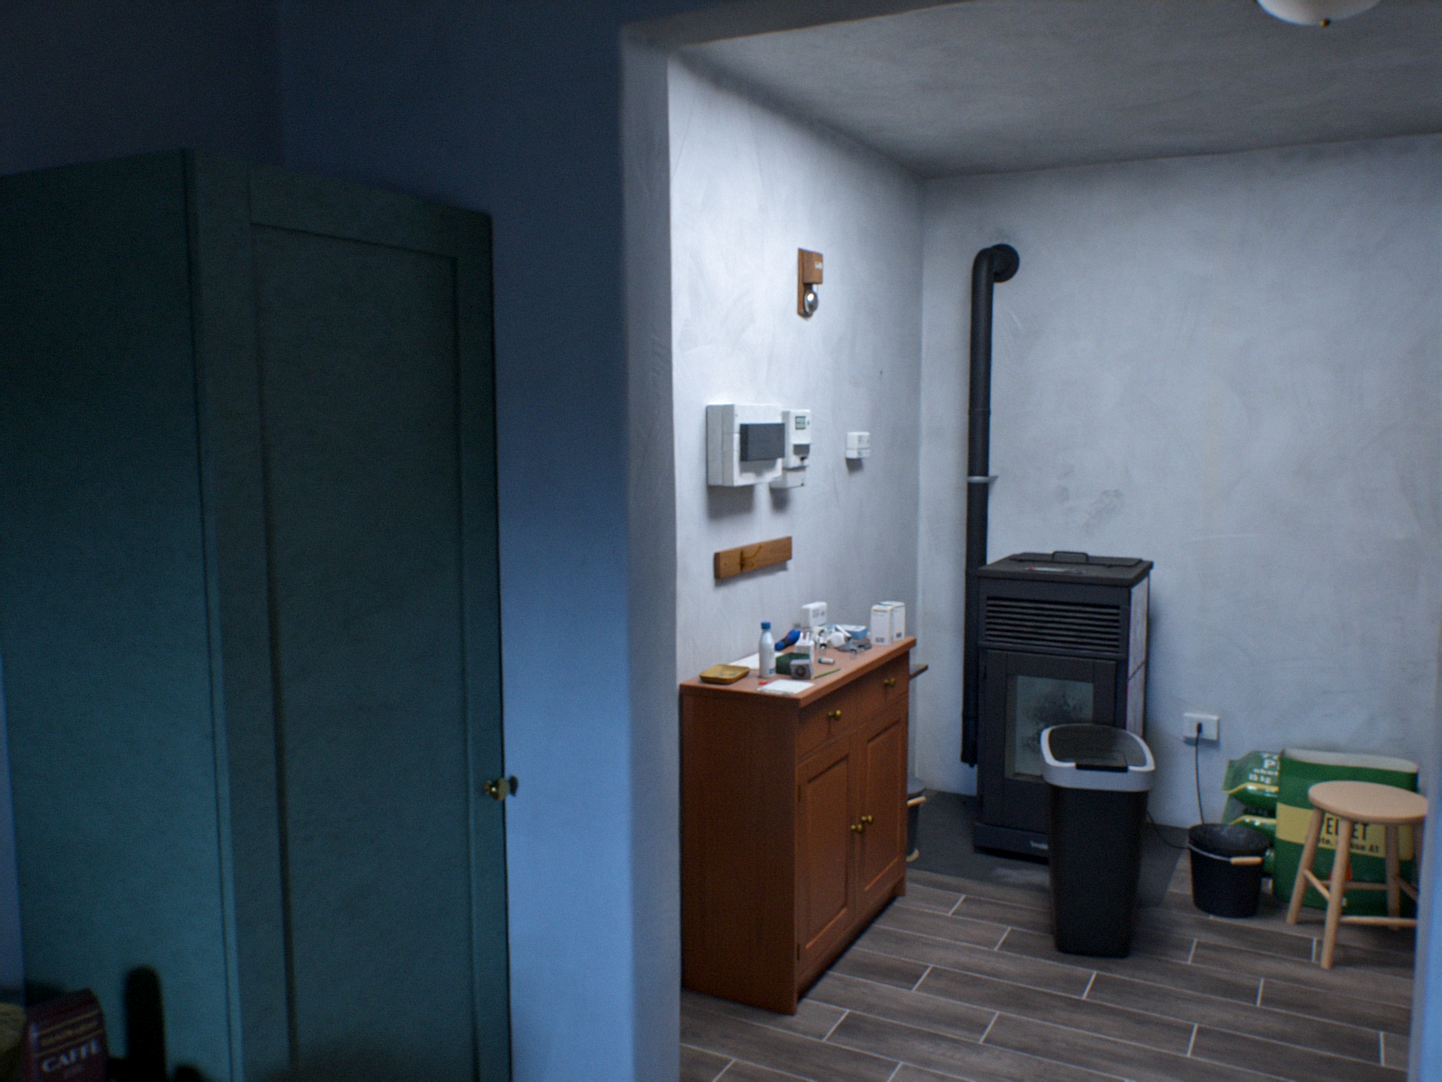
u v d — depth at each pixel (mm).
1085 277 4430
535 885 1826
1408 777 3569
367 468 1548
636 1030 1782
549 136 1681
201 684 1369
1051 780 3353
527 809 1817
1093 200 4389
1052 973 3314
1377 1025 3031
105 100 1643
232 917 1388
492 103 1721
